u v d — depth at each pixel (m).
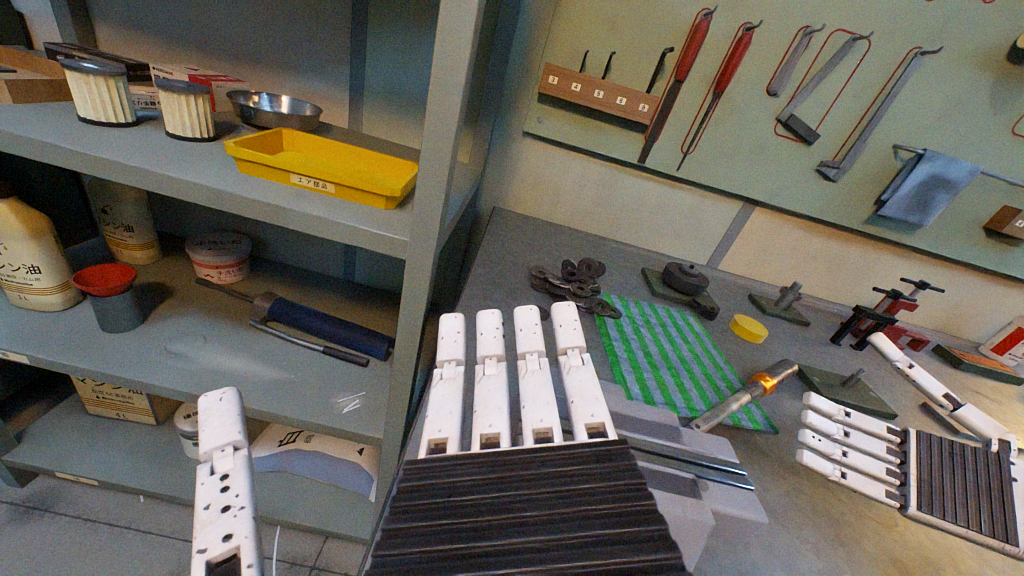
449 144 0.385
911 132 0.706
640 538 0.086
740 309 0.728
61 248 0.666
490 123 0.743
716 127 0.729
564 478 0.106
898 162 0.734
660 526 0.087
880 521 0.372
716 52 0.668
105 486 0.812
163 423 0.930
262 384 0.674
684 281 0.667
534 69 0.724
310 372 0.723
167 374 0.643
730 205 0.826
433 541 0.089
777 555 0.312
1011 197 0.750
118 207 0.771
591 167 0.809
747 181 0.775
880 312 0.664
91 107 0.479
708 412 0.418
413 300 0.489
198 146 0.518
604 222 0.870
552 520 0.093
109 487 0.812
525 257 0.674
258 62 0.758
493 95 0.717
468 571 0.081
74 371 0.622
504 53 0.681
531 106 0.737
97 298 0.641
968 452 0.323
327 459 0.883
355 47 0.728
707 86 0.695
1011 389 0.743
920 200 0.729
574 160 0.804
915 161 0.708
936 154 0.685
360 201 0.496
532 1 0.671
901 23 0.627
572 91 0.688
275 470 0.887
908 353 0.762
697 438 0.230
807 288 0.913
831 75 0.671
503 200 0.863
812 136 0.709
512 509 0.096
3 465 0.797
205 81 0.637
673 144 0.751
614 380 0.447
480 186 0.835
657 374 0.473
